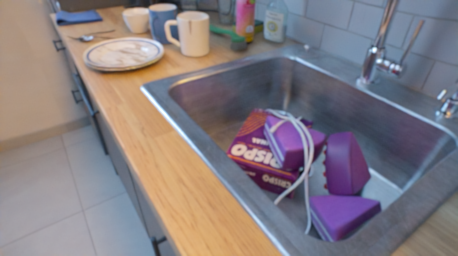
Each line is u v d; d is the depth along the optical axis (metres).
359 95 0.618
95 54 0.685
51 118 1.808
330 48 0.774
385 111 0.578
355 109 0.636
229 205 0.349
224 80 0.687
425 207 0.348
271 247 0.305
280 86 0.801
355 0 0.667
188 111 0.665
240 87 0.729
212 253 0.297
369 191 0.593
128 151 0.427
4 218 1.363
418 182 0.385
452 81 0.558
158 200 0.353
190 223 0.327
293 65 0.755
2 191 1.493
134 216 1.379
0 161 1.674
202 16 0.740
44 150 1.757
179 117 0.501
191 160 0.413
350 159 0.504
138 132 0.466
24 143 1.783
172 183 0.376
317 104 0.724
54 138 1.858
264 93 0.794
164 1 1.028
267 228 0.319
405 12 0.585
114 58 0.687
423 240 0.316
